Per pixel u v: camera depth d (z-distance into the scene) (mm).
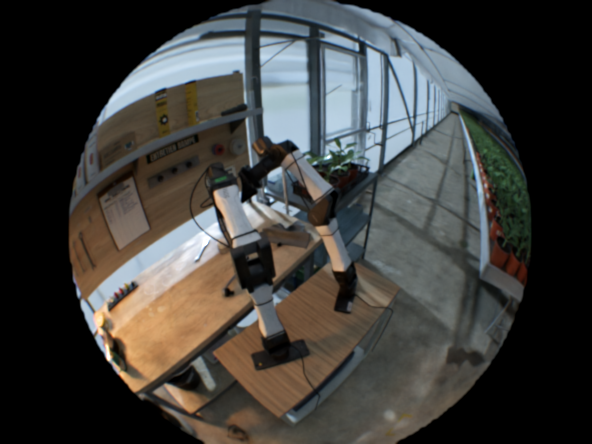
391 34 2094
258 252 542
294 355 734
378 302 915
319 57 1622
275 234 1232
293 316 882
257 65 1215
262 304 583
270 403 586
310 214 790
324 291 979
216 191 578
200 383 1099
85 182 514
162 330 763
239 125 1111
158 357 654
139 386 488
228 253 1149
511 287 955
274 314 619
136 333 719
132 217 864
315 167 1617
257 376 672
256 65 1212
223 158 1215
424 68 4707
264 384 647
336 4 1039
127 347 642
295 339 798
